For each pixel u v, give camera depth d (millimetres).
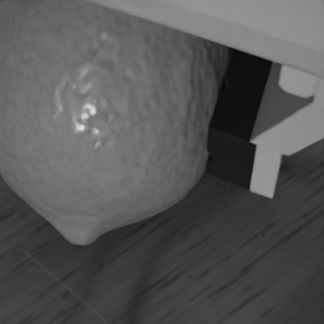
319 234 154
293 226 157
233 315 147
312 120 105
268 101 118
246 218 160
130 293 154
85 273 158
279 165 120
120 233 163
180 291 152
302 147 112
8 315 155
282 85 101
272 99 117
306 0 76
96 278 157
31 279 159
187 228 161
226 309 148
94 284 156
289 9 78
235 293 150
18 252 164
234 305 149
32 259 162
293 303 147
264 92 122
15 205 171
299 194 161
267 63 126
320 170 163
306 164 165
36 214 169
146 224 163
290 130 109
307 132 108
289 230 156
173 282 154
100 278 157
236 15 82
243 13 81
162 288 153
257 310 147
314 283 148
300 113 104
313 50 81
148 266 157
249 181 128
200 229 160
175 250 158
